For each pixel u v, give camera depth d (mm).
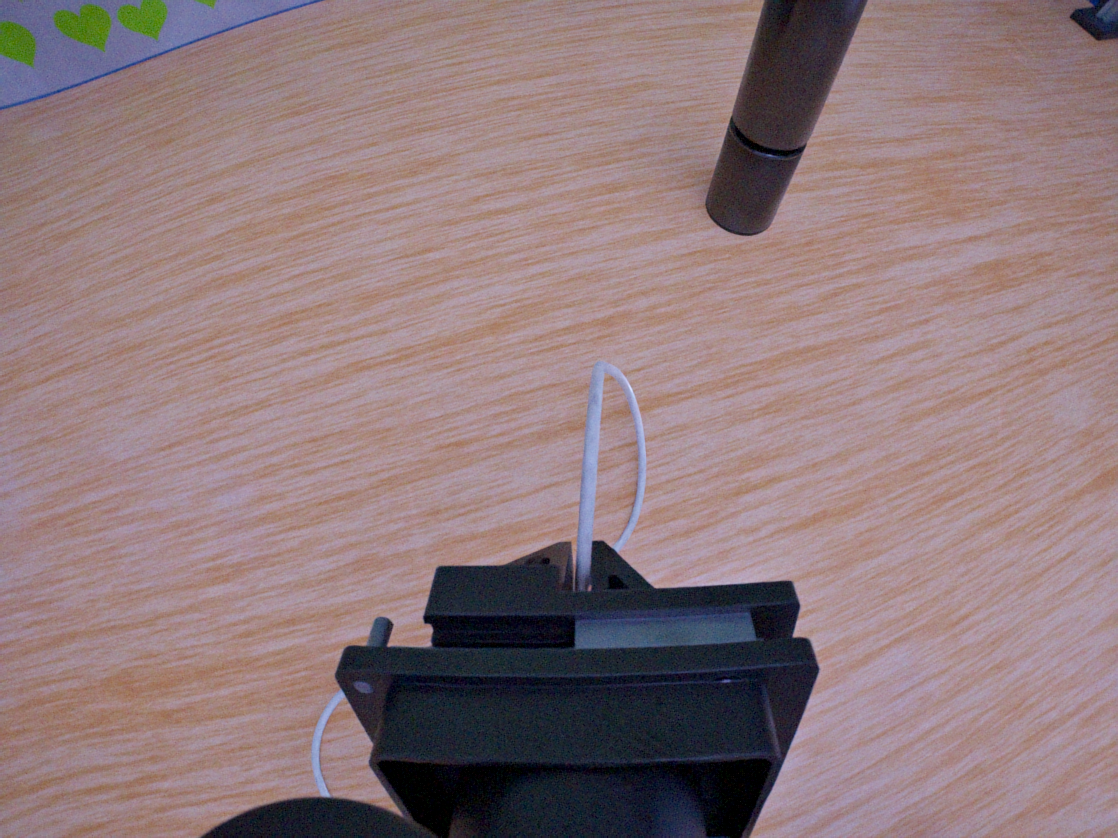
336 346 398
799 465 372
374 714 131
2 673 299
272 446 369
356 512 354
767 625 134
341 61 525
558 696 119
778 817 289
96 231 443
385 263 425
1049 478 370
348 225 440
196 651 316
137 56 536
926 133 507
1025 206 477
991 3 639
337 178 459
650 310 413
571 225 441
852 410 387
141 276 422
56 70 509
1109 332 424
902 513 360
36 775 278
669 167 468
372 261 426
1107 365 410
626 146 476
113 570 332
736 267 430
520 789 105
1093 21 617
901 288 429
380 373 391
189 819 275
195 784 284
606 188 457
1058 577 341
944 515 359
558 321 408
